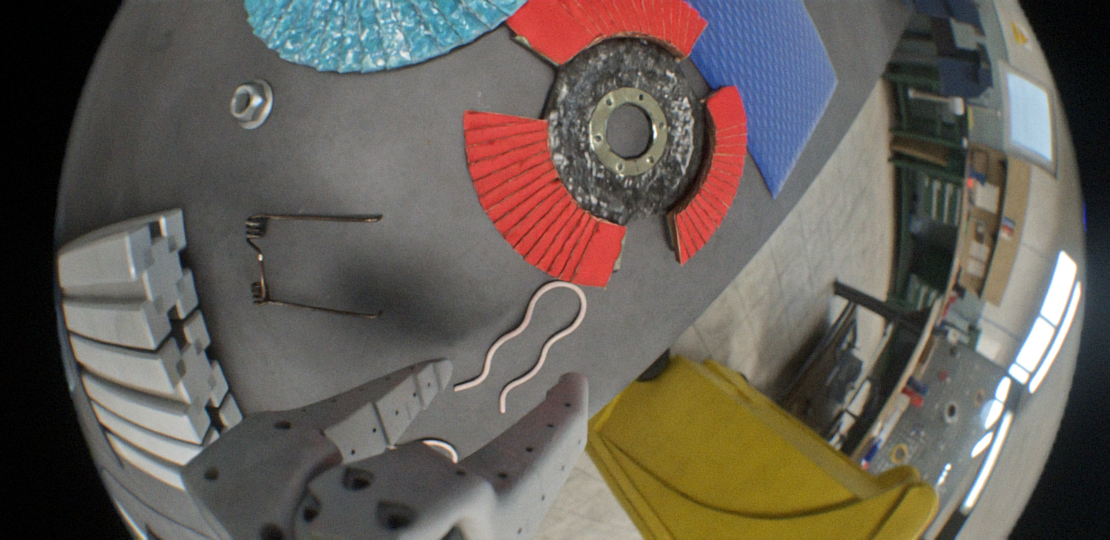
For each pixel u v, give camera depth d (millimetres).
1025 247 936
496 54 103
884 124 1932
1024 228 907
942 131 1651
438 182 111
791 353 2091
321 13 67
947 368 1057
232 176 77
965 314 2198
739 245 177
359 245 106
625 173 132
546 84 113
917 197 2205
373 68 82
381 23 76
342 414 70
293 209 92
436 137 105
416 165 106
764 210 177
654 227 150
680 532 815
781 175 172
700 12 123
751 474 774
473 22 87
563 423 75
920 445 944
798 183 185
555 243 124
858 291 1892
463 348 133
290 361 104
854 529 434
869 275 2475
